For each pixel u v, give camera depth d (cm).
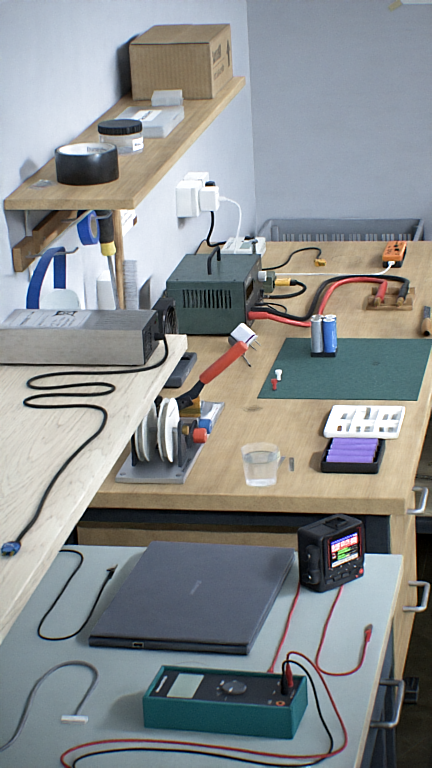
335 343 368.5
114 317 278.5
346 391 348.2
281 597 281.4
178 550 293.5
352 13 502.8
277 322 389.5
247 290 380.7
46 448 245.9
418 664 428.5
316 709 250.0
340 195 519.3
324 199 520.5
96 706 253.5
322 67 508.8
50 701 255.4
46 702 255.2
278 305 400.0
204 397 349.5
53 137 329.7
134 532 318.1
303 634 270.0
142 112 348.8
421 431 328.4
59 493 231.5
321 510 304.4
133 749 242.3
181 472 313.1
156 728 247.3
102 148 313.5
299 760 238.3
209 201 425.9
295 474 312.6
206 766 238.0
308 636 269.4
